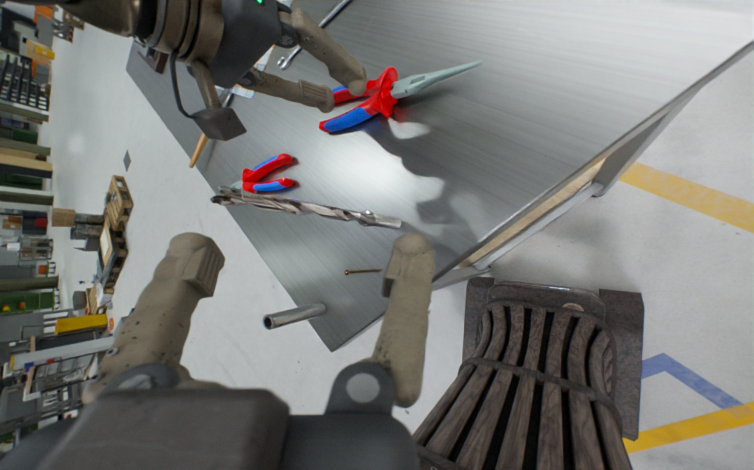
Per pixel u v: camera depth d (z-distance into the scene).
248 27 0.159
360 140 0.313
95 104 7.161
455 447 0.321
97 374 0.076
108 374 0.078
